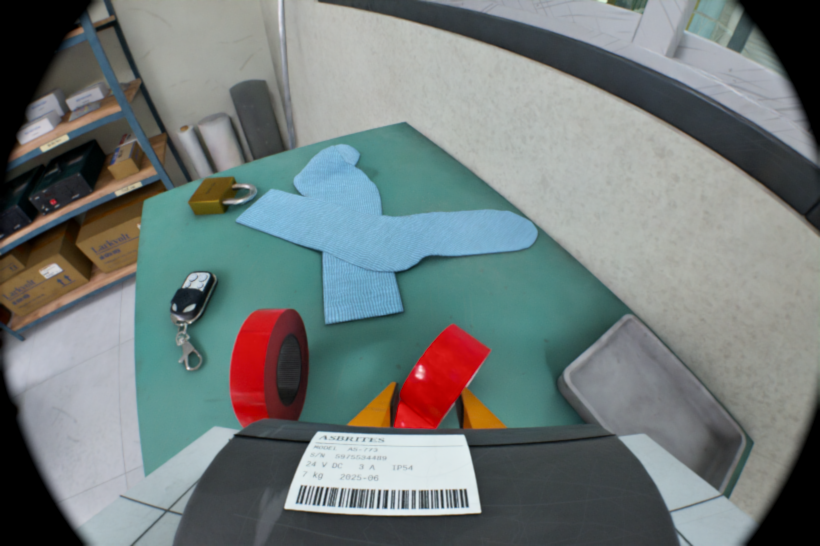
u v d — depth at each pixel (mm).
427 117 431
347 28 523
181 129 1217
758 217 144
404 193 349
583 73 220
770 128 126
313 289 256
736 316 176
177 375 199
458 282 269
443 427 191
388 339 230
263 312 162
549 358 225
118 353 1064
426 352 161
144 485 51
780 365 152
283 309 169
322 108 881
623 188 227
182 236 291
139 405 181
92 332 1108
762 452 172
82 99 845
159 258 270
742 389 183
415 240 290
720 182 159
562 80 231
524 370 218
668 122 181
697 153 166
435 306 251
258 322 152
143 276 254
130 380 1000
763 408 168
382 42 444
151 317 227
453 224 312
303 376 196
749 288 163
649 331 220
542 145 281
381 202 336
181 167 1426
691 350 219
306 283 260
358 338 229
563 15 215
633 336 233
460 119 371
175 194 338
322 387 203
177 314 219
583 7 197
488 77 300
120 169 971
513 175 334
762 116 128
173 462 61
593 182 250
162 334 218
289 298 249
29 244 985
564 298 263
